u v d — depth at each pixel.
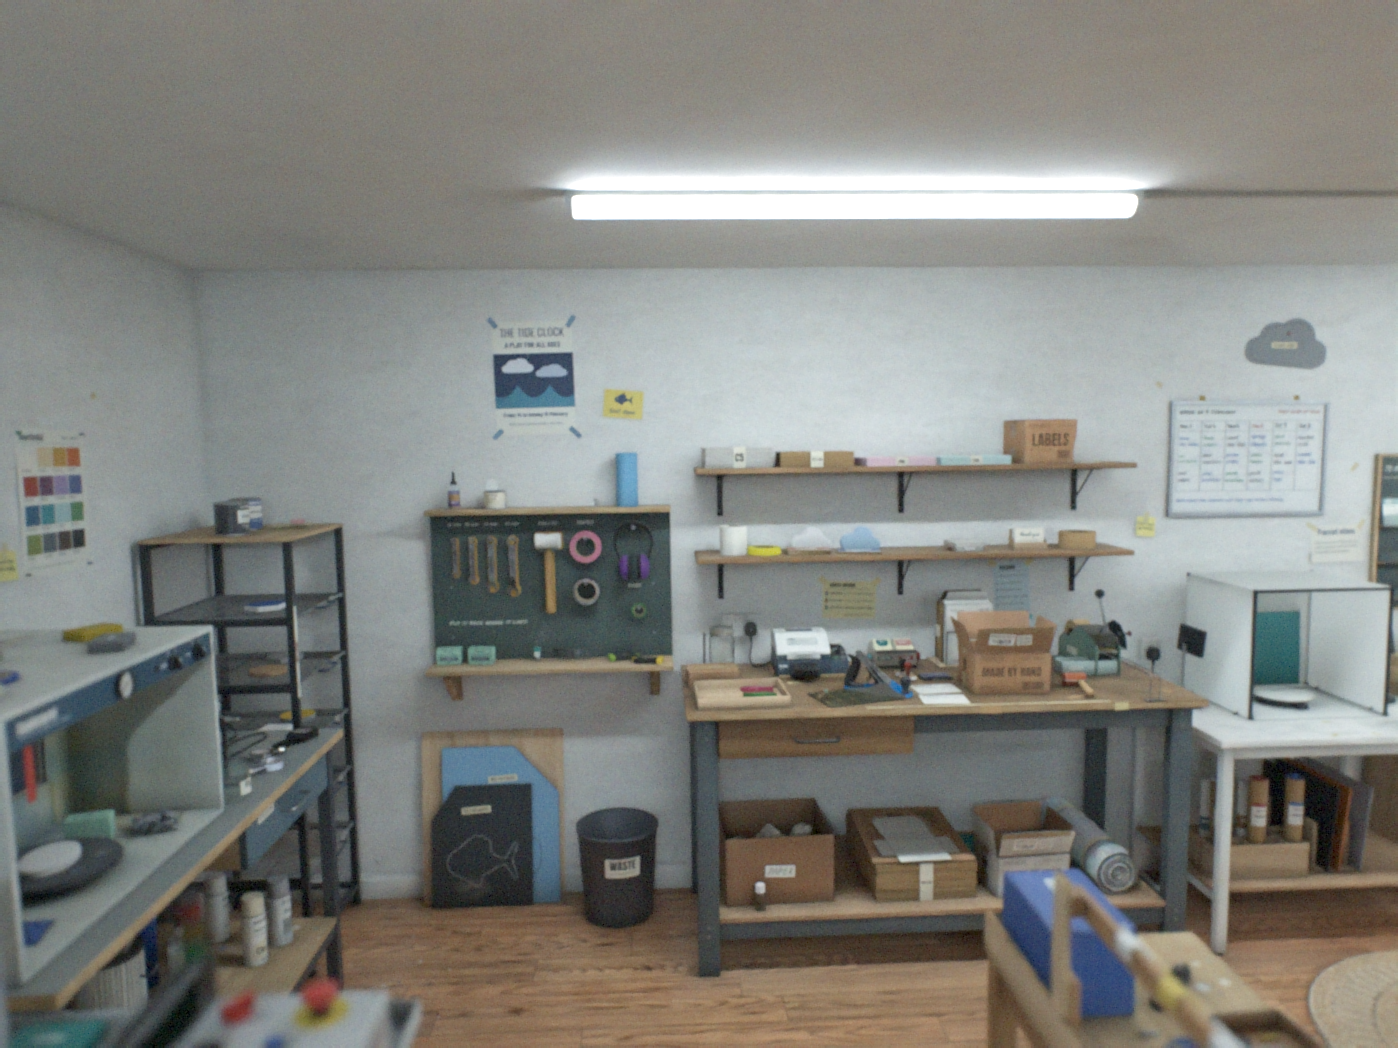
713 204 2.412
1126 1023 1.565
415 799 3.671
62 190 2.333
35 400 2.554
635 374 3.560
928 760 3.759
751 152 2.097
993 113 1.862
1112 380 3.652
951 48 1.544
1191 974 1.703
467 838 3.611
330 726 3.628
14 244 2.481
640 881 3.438
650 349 3.554
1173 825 3.149
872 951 3.263
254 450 3.517
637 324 3.543
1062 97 1.778
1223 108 1.851
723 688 3.263
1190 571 3.739
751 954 3.254
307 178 2.256
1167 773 3.150
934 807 3.648
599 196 2.400
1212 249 3.304
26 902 1.881
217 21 1.409
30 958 1.676
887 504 3.654
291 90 1.689
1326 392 3.698
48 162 2.100
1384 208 2.719
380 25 1.430
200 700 2.326
